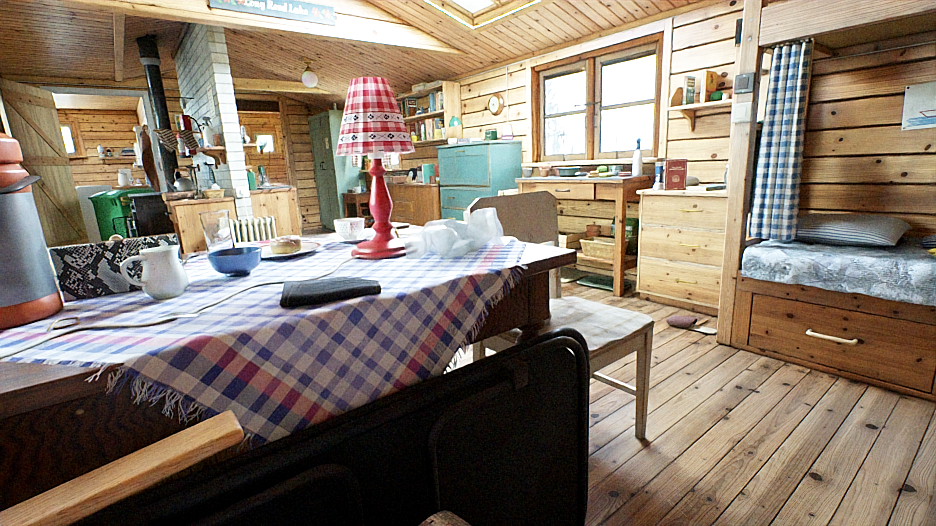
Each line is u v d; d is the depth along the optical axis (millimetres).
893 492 1212
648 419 1602
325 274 865
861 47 2121
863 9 1582
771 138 1890
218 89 3462
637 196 2963
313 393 645
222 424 480
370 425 637
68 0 2362
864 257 1720
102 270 792
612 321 1367
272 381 608
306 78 4829
